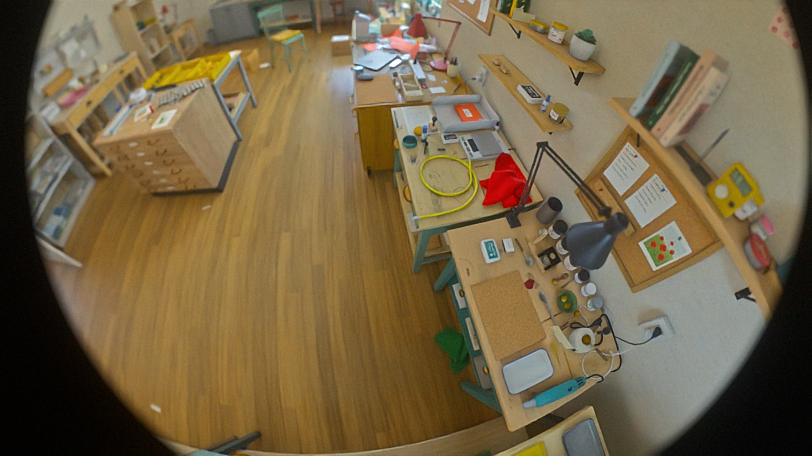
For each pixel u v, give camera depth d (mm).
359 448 652
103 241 1029
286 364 929
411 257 1512
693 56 284
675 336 356
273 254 1399
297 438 632
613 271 644
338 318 1180
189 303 1010
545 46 734
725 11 246
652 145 399
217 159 1622
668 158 361
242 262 1312
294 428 671
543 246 846
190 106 1295
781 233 152
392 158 1824
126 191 1433
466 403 871
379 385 929
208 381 715
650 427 282
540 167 1063
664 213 470
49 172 760
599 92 695
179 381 639
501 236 886
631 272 560
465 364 1032
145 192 1348
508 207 985
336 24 4490
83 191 1174
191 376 695
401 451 573
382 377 964
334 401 830
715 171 332
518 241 860
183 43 3135
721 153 316
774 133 184
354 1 4596
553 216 877
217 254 1305
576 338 558
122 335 649
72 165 1102
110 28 1624
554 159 664
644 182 541
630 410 391
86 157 1266
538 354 563
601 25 628
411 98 1461
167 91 1352
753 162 235
